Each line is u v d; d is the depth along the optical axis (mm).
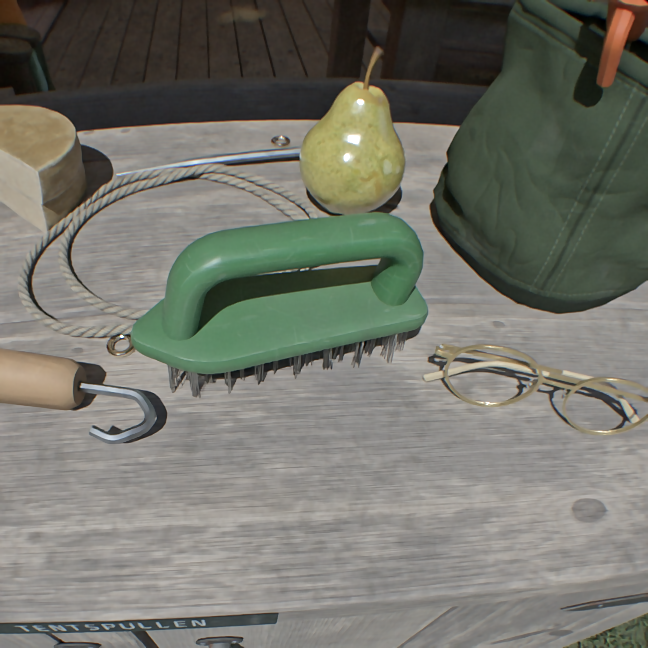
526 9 227
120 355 305
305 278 289
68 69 2221
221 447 278
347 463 273
